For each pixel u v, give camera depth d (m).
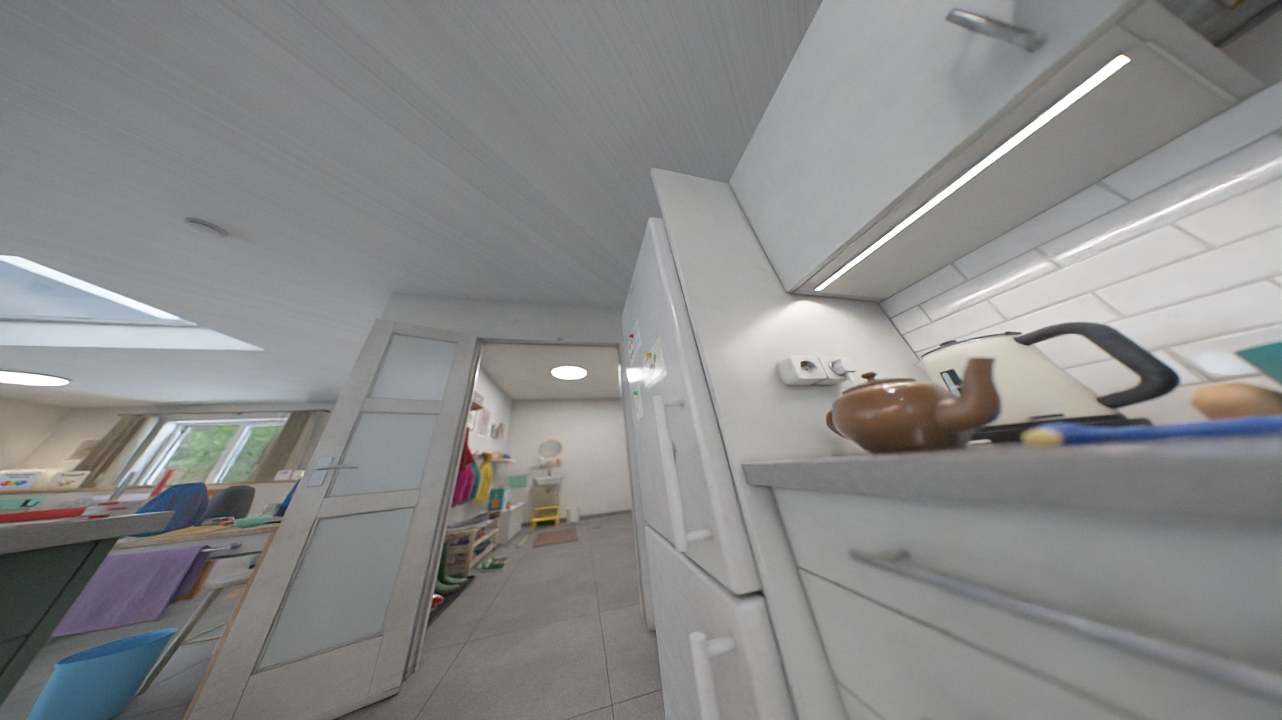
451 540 2.378
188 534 1.084
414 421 1.339
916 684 0.241
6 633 0.349
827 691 0.315
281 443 3.512
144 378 2.720
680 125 1.035
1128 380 0.433
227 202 1.170
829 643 0.325
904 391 0.317
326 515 1.043
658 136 1.064
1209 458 0.111
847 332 0.681
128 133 0.928
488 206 1.282
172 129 0.928
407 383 1.398
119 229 1.246
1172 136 0.396
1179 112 0.365
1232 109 0.362
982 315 0.588
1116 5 0.270
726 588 0.407
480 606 1.539
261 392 3.345
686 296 0.621
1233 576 0.124
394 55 0.808
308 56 0.797
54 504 1.754
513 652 1.116
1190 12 0.338
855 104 0.524
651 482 0.787
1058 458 0.146
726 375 0.520
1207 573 0.129
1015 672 0.186
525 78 0.878
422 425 1.349
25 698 1.085
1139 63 0.312
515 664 1.044
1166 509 0.119
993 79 0.350
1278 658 0.116
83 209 1.150
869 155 0.500
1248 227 0.354
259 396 3.473
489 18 0.757
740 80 0.924
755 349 0.574
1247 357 0.252
